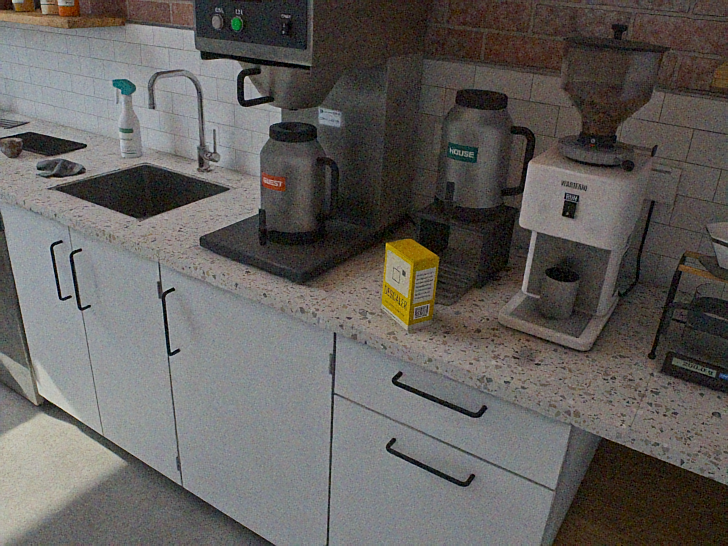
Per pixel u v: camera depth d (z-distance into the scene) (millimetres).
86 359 1935
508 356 1163
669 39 1300
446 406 1147
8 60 2669
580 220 1124
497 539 1241
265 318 1399
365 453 1369
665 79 1331
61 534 1807
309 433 1452
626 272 1511
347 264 1491
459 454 1220
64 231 1751
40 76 2574
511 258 1574
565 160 1167
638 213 1243
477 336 1223
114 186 2069
